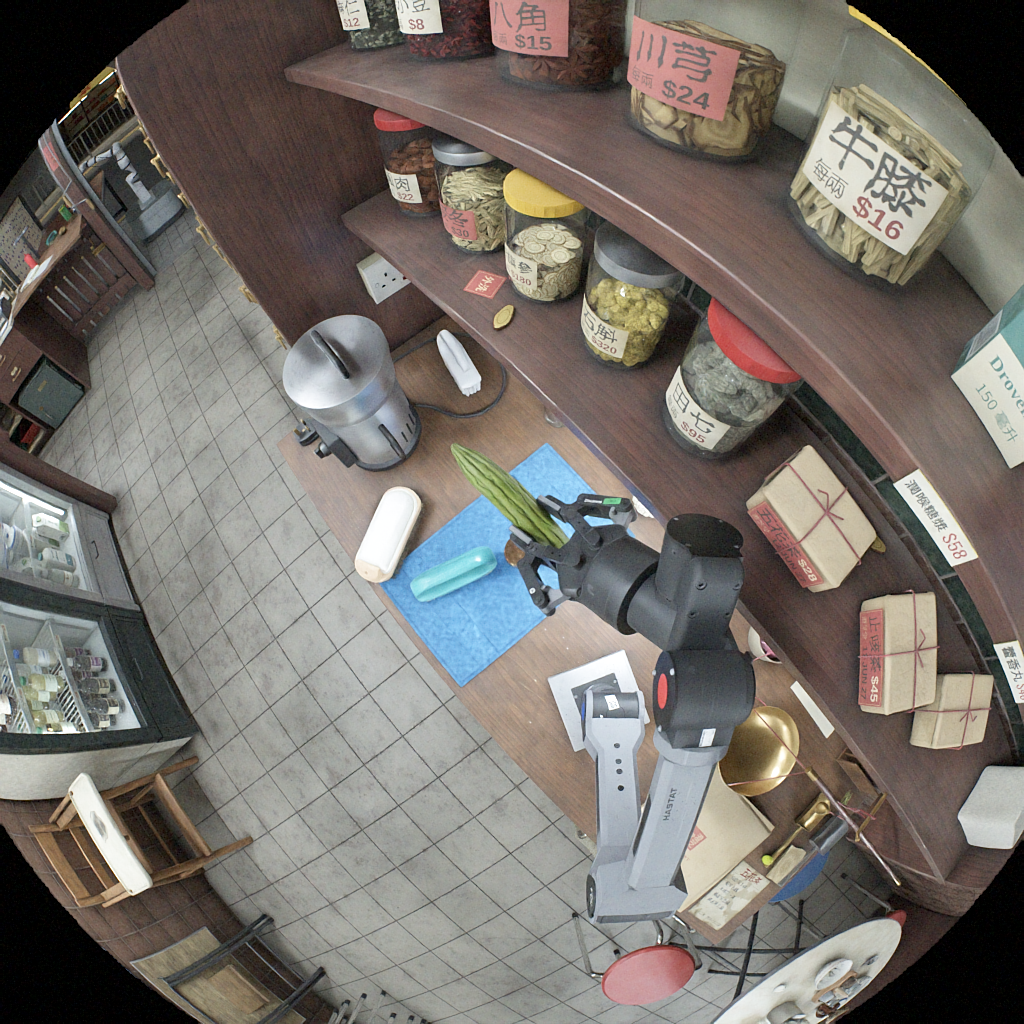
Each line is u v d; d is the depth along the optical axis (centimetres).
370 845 137.9
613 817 44.5
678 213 19.2
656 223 19.3
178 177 35.4
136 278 213.1
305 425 88.3
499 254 54.1
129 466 187.9
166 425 193.3
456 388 91.6
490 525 82.8
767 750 59.7
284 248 57.0
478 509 83.7
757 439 45.6
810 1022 41.7
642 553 36.8
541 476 85.1
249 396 194.3
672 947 87.1
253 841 136.4
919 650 32.9
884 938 54.0
